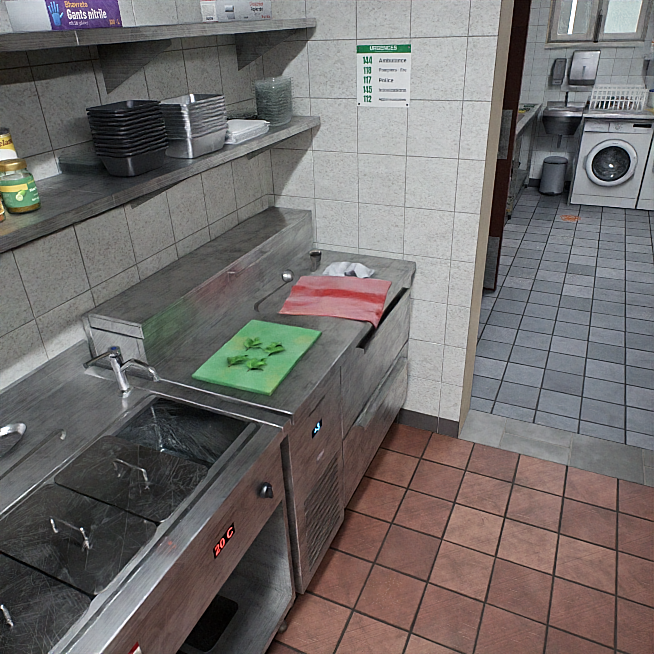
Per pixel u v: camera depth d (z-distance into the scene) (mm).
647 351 3306
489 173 2173
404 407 2748
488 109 1966
